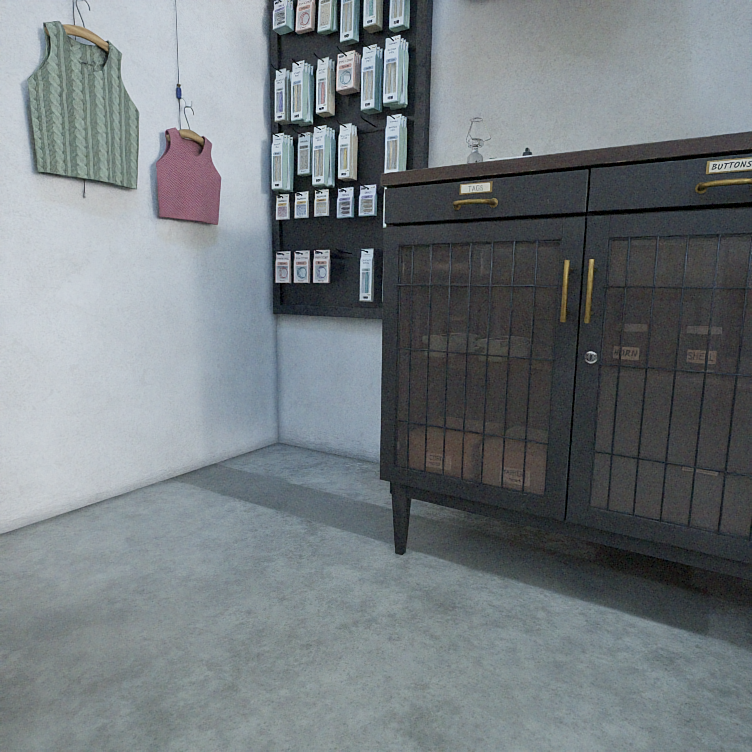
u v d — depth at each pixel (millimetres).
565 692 1031
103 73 1697
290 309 2470
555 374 1235
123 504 1885
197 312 2189
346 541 1634
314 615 1262
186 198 2001
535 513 1299
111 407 1914
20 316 1639
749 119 1555
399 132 2029
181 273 2107
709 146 1030
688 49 1611
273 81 2368
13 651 1123
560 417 1241
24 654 1114
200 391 2238
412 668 1090
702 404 1091
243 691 1021
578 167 1165
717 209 1055
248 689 1027
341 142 2170
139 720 950
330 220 2317
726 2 1551
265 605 1299
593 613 1286
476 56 1940
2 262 1585
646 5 1653
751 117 1552
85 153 1675
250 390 2479
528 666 1101
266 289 2505
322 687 1035
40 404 1711
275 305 2514
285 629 1209
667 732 941
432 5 1997
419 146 2046
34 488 1719
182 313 2128
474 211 1290
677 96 1639
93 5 1735
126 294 1922
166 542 1610
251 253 2406
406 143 2074
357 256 2262
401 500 1521
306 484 2103
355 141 2177
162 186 1926
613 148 1116
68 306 1756
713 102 1594
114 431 1932
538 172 1219
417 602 1321
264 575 1434
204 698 1003
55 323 1726
